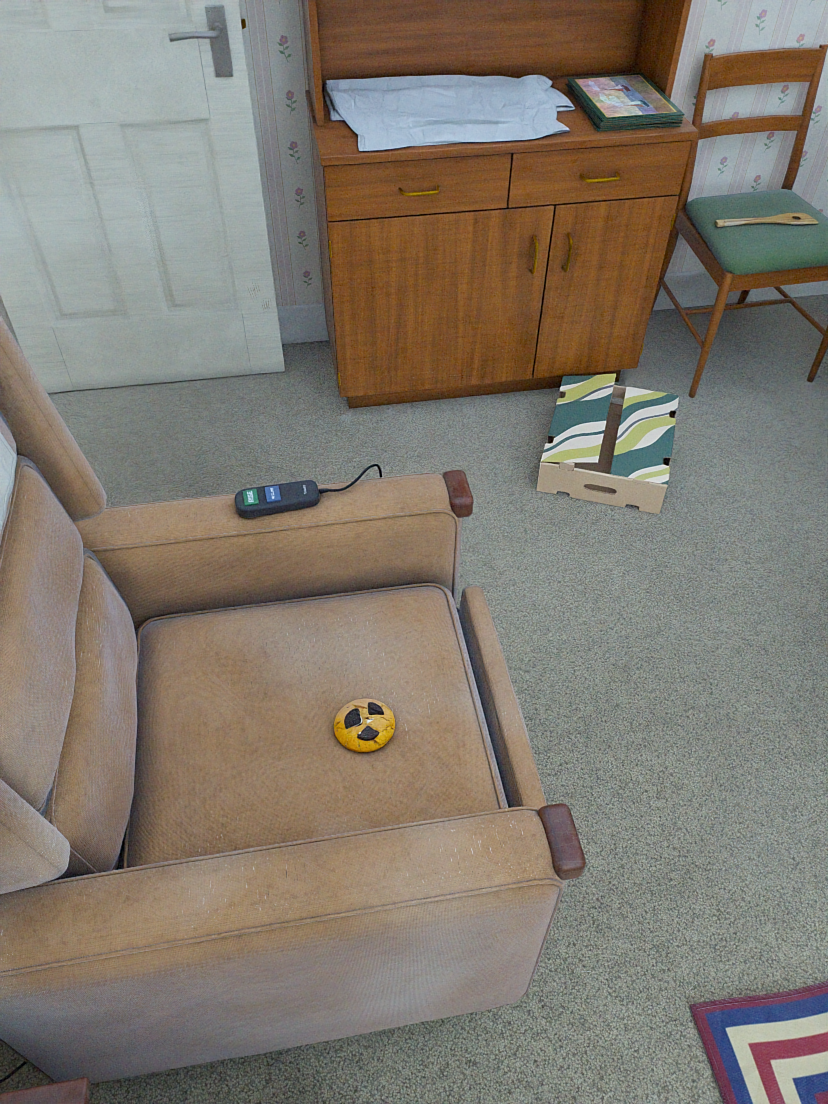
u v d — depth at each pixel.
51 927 1.018
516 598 2.181
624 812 1.794
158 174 2.304
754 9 2.416
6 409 1.201
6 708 0.972
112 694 1.270
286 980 1.132
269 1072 1.474
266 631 1.499
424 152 2.097
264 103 2.378
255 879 1.057
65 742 1.143
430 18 2.268
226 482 2.465
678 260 2.961
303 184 2.556
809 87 2.549
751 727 1.933
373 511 1.500
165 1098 1.449
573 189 2.239
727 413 2.690
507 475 2.492
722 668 2.040
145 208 2.371
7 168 2.240
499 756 1.404
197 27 2.071
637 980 1.575
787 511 2.398
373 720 1.351
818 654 2.069
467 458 2.541
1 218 2.317
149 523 1.467
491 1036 1.512
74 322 2.575
